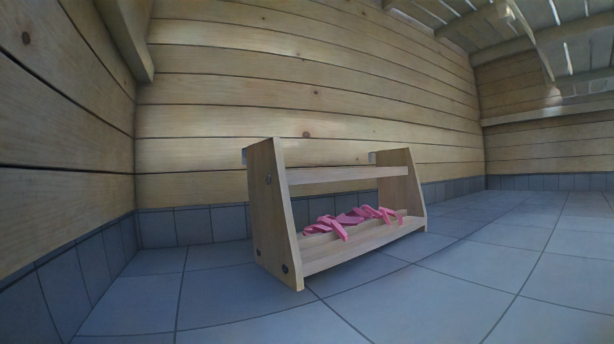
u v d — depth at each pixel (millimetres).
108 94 296
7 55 62
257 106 640
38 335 77
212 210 579
